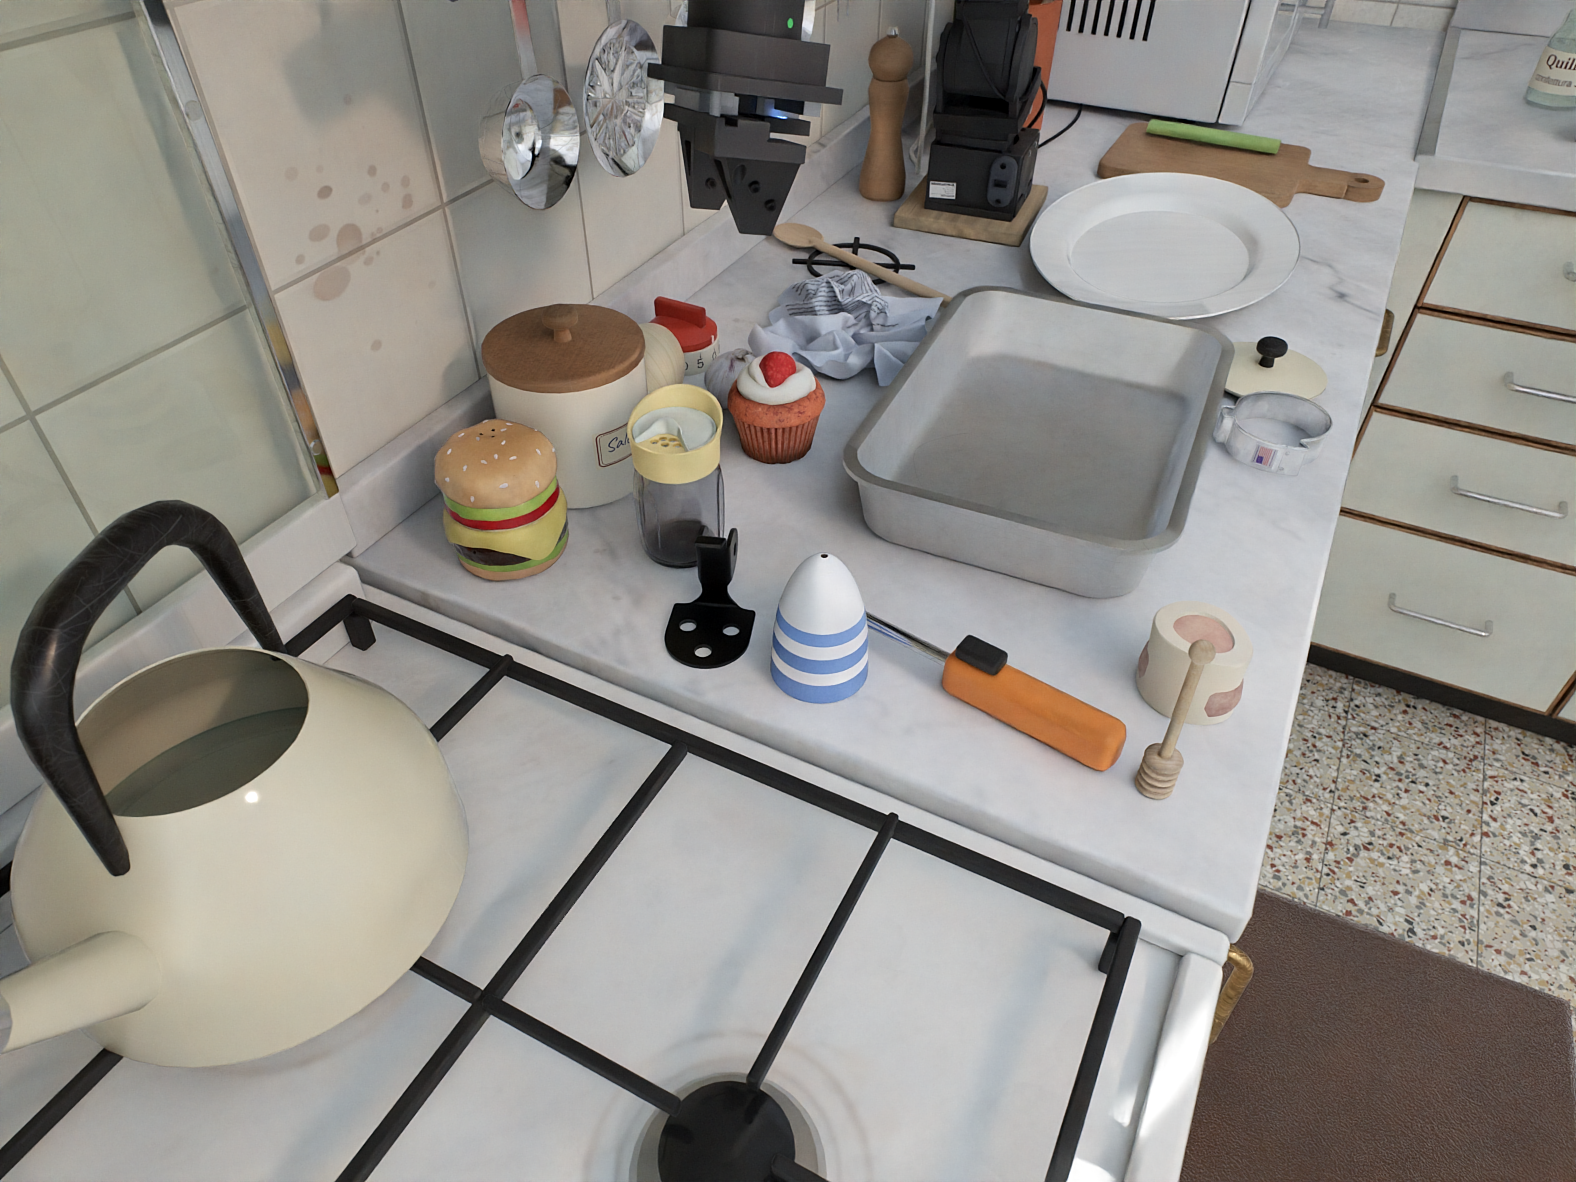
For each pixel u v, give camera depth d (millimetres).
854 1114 485
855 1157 471
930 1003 524
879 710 633
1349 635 1730
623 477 770
